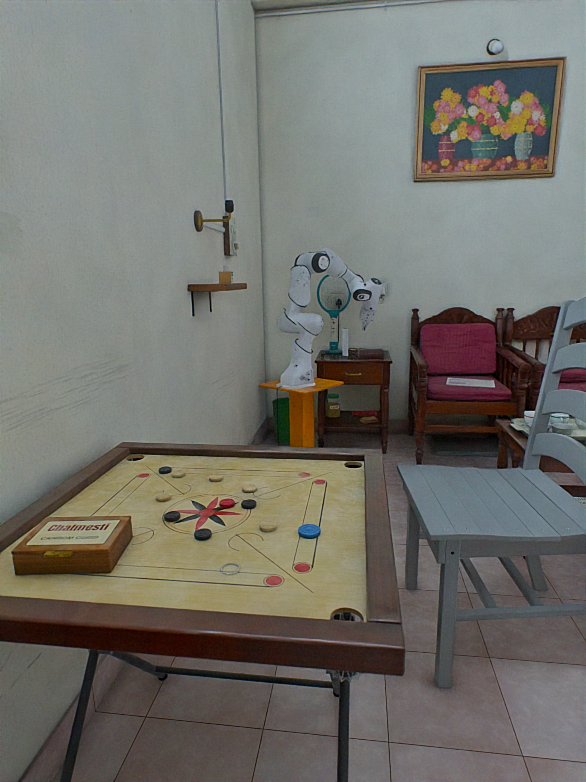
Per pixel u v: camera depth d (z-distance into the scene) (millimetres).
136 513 961
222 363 2435
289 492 1045
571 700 1280
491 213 3120
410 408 3395
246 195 2892
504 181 3070
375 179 3164
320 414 3086
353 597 697
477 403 2757
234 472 1159
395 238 3228
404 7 2932
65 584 738
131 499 1024
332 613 668
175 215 1796
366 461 1162
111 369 1349
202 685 1347
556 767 1106
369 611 639
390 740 1177
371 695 1305
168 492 1055
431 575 1827
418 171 3095
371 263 3282
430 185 3130
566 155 2995
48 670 1090
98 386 1283
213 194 2251
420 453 2857
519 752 1142
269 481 1104
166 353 1730
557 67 2875
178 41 1803
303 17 3013
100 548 757
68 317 1147
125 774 1106
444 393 2784
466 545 1251
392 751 1150
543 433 1559
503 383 3057
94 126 1247
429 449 3168
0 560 805
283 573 757
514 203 3090
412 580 1739
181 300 1867
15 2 959
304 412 2720
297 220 3282
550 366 1553
